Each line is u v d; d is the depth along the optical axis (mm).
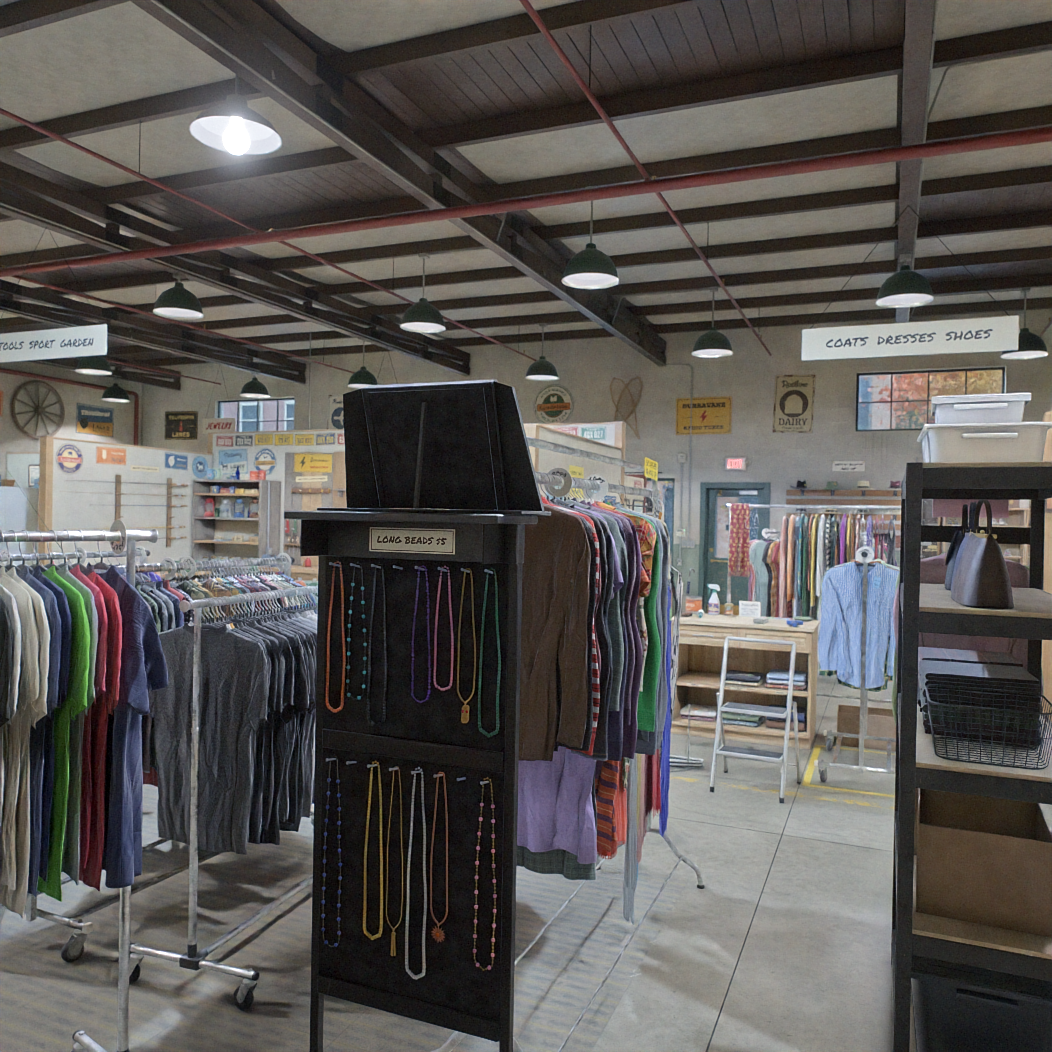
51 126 6923
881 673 5220
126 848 2053
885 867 4030
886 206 8356
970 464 2186
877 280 10871
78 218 8159
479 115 6744
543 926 3379
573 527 2275
